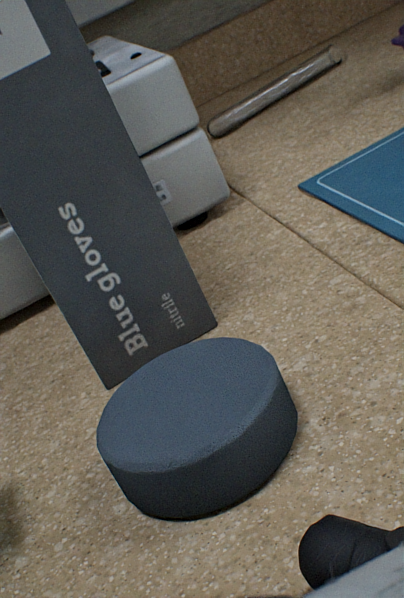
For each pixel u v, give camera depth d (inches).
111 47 23.60
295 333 15.09
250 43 31.20
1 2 12.92
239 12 31.48
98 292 15.24
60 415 16.02
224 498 11.67
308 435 12.51
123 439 12.27
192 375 13.00
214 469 11.41
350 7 31.90
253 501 11.77
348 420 12.43
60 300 15.02
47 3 13.17
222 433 11.41
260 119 26.97
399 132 20.90
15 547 13.09
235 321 16.36
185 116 19.87
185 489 11.55
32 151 13.90
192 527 11.83
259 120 26.92
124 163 14.56
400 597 4.06
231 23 30.69
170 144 20.13
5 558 12.96
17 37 13.19
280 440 12.00
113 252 15.07
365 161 20.21
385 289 15.13
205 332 16.39
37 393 17.17
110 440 12.39
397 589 4.11
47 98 13.69
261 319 16.02
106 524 12.66
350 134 22.51
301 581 10.21
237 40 31.00
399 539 7.07
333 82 27.16
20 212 14.19
